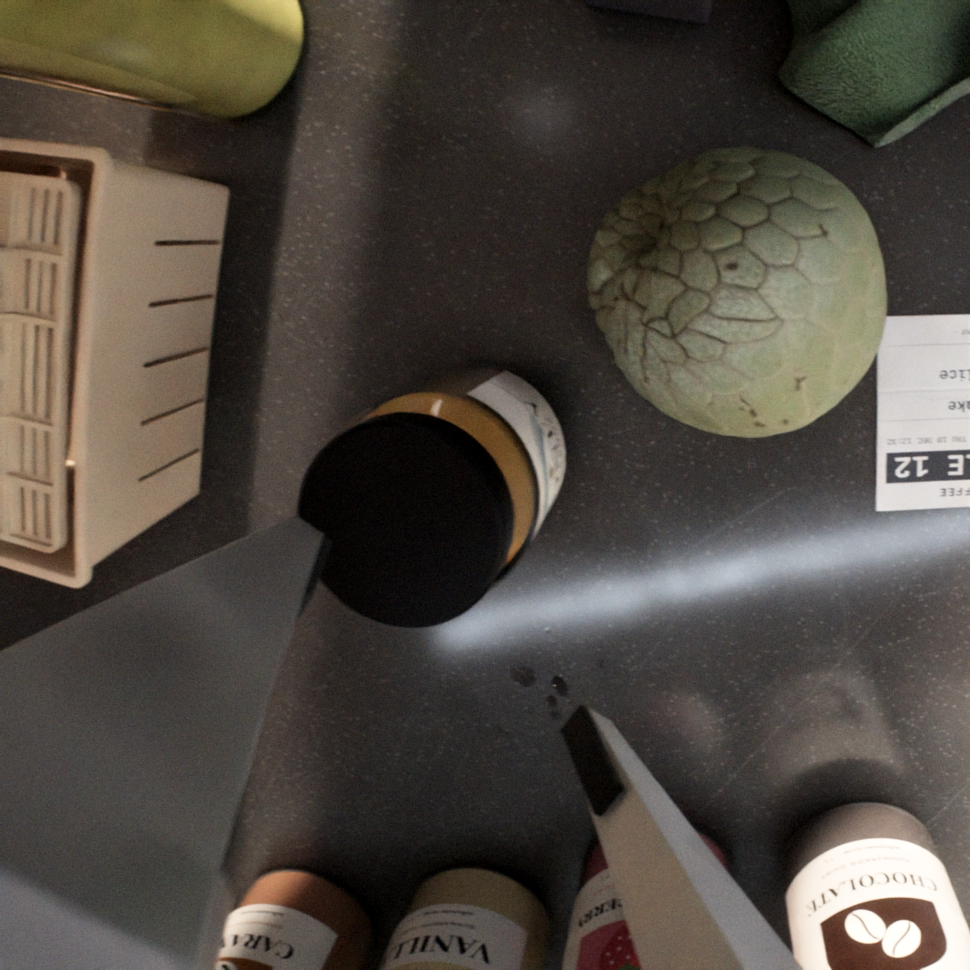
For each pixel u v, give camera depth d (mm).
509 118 314
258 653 83
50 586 397
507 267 335
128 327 277
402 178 323
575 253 332
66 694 53
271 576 106
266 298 342
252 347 350
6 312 248
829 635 388
